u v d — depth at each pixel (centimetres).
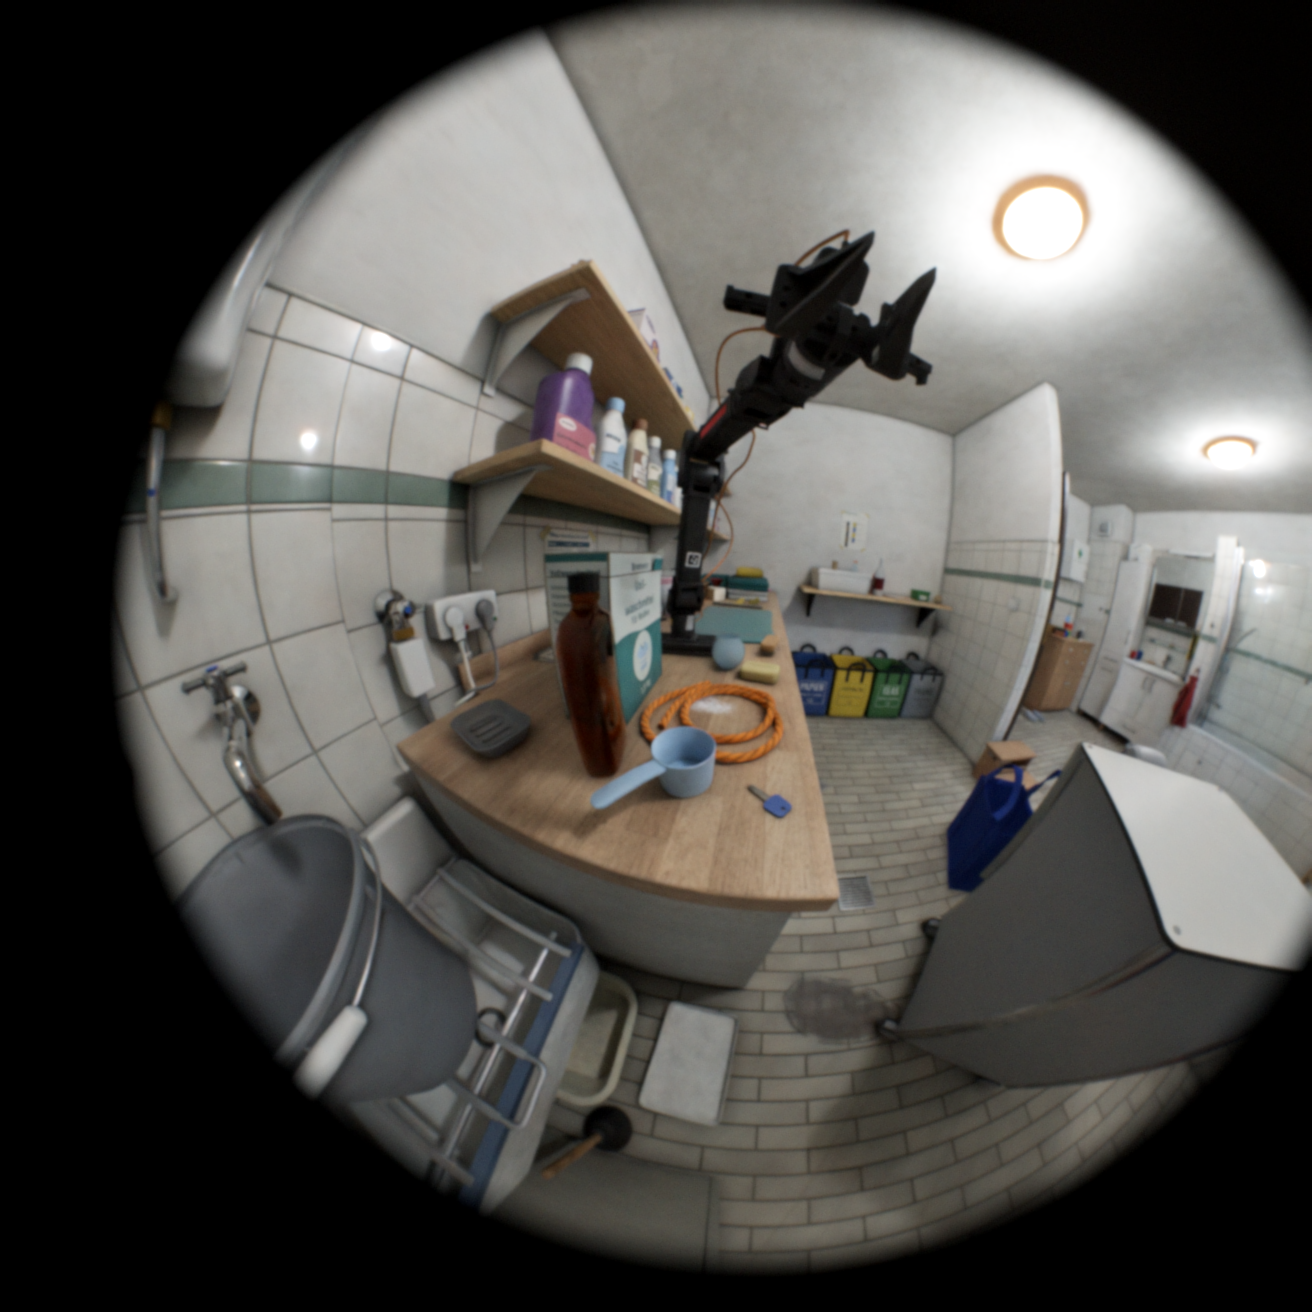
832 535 192.0
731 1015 29.8
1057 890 17.2
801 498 185.7
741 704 42.2
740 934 18.5
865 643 214.1
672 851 17.3
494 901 23.5
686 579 55.0
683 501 49.0
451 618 27.2
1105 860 11.9
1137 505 96.8
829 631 213.1
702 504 48.3
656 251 40.7
